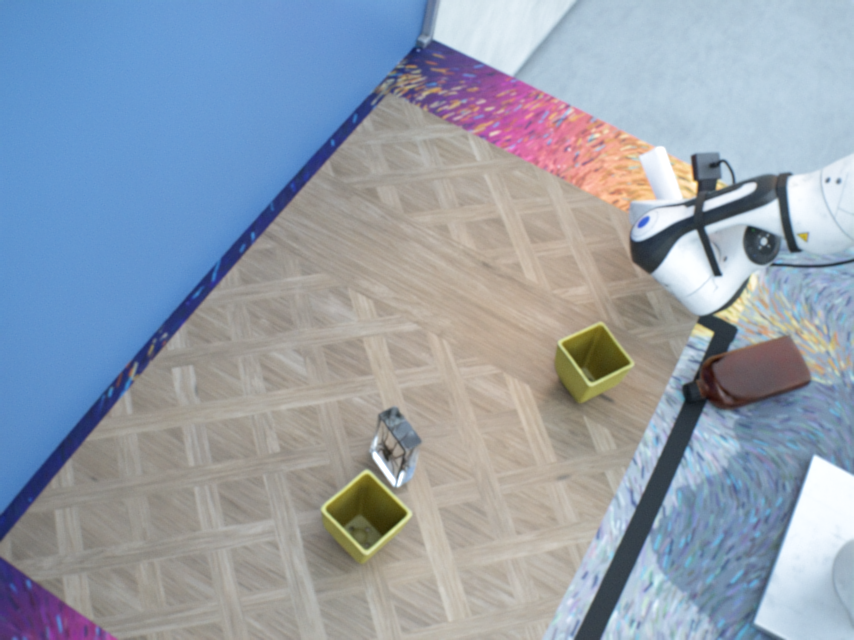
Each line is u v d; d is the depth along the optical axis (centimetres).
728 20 379.1
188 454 144.7
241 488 143.0
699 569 145.8
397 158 184.1
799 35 381.9
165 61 120.5
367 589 137.1
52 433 139.0
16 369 122.0
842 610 142.8
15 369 121.8
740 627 141.1
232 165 152.9
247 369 154.4
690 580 144.5
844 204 127.7
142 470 142.1
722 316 174.2
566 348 157.4
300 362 156.5
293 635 131.7
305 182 177.8
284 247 168.8
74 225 119.4
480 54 290.7
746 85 357.3
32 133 102.7
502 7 286.7
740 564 147.1
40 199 110.0
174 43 120.3
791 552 147.5
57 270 120.5
